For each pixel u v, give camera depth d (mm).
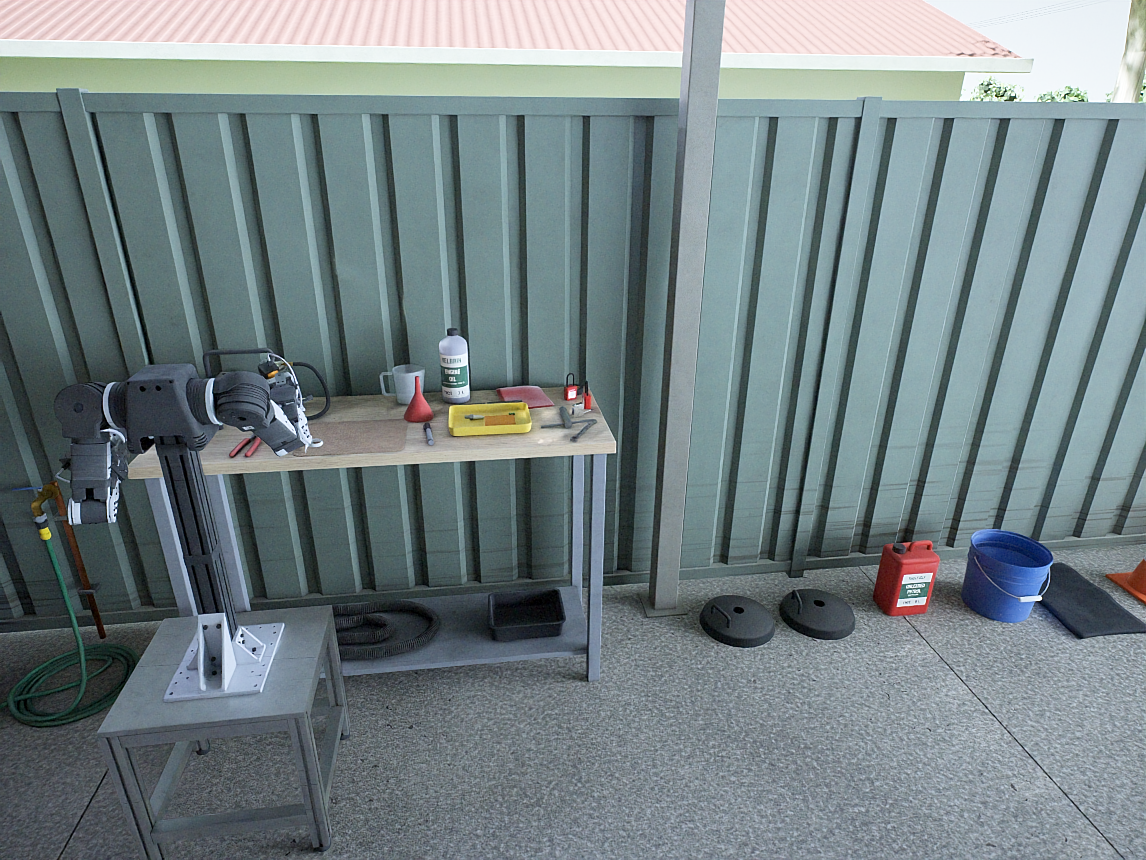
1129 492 3022
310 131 2066
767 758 2081
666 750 2107
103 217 2048
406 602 2509
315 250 2193
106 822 1882
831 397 2606
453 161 2149
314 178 2117
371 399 2289
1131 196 2492
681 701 2288
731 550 2841
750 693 2321
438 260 2239
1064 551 3114
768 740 2143
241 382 1480
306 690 1683
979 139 2317
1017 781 2011
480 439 1997
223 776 2017
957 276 2523
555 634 2388
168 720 1597
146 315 2186
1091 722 2213
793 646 2534
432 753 2093
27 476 2336
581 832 1860
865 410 2666
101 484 1464
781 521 2817
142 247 2108
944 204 2389
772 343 2506
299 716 1624
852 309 2520
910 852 1811
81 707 2234
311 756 1676
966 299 2545
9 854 1798
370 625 2448
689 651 2508
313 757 1686
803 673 2408
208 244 2130
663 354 2467
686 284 2217
